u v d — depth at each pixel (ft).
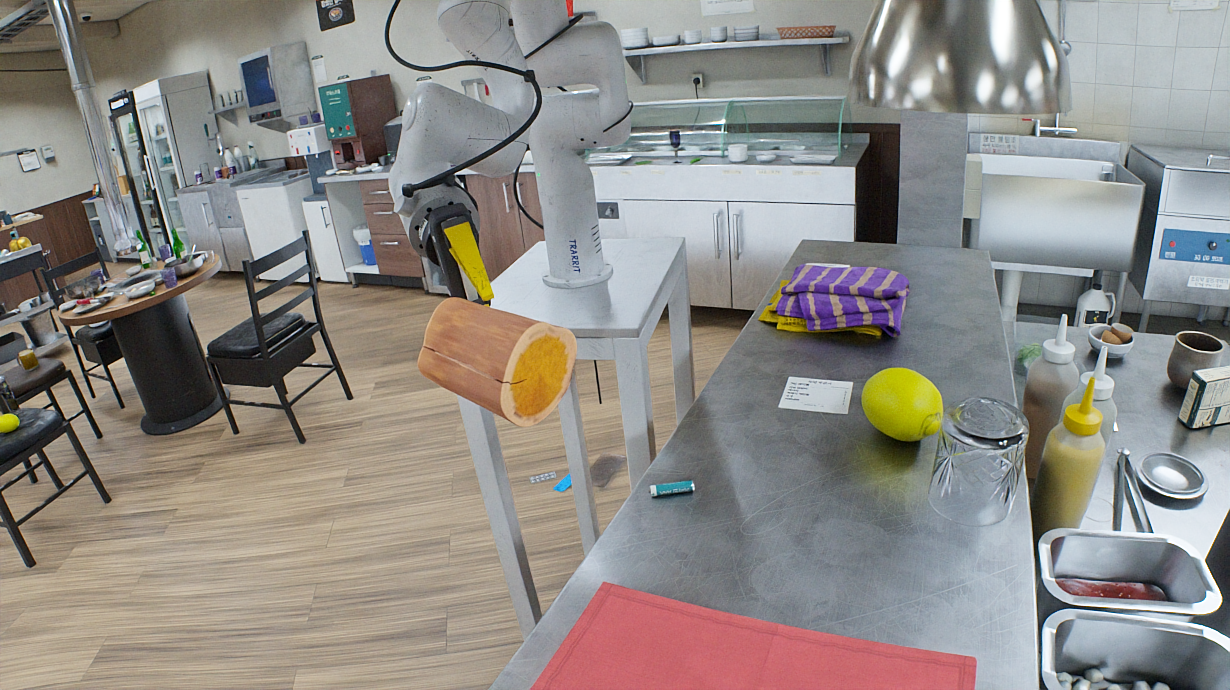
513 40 2.302
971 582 1.527
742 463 2.156
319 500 7.522
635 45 11.158
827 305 2.956
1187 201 7.226
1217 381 2.478
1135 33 8.099
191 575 6.233
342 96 13.397
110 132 21.480
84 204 22.443
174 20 17.158
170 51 17.811
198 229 17.054
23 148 20.036
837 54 10.409
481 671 5.104
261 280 16.983
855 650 1.400
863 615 1.498
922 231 3.990
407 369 10.769
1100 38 8.388
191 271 8.866
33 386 8.090
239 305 15.130
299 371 11.106
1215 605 1.401
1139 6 7.913
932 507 1.823
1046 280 10.348
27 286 16.659
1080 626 1.496
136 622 5.499
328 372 9.516
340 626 5.610
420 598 5.950
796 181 9.337
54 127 21.013
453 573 6.260
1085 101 8.898
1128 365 3.252
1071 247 8.276
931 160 3.785
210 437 9.122
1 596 5.781
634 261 3.911
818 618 1.514
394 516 7.170
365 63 14.642
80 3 13.417
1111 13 8.153
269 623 5.619
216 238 16.765
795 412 2.406
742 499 1.984
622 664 1.453
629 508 2.003
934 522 1.763
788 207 9.559
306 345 9.402
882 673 1.324
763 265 10.115
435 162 2.194
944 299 3.206
